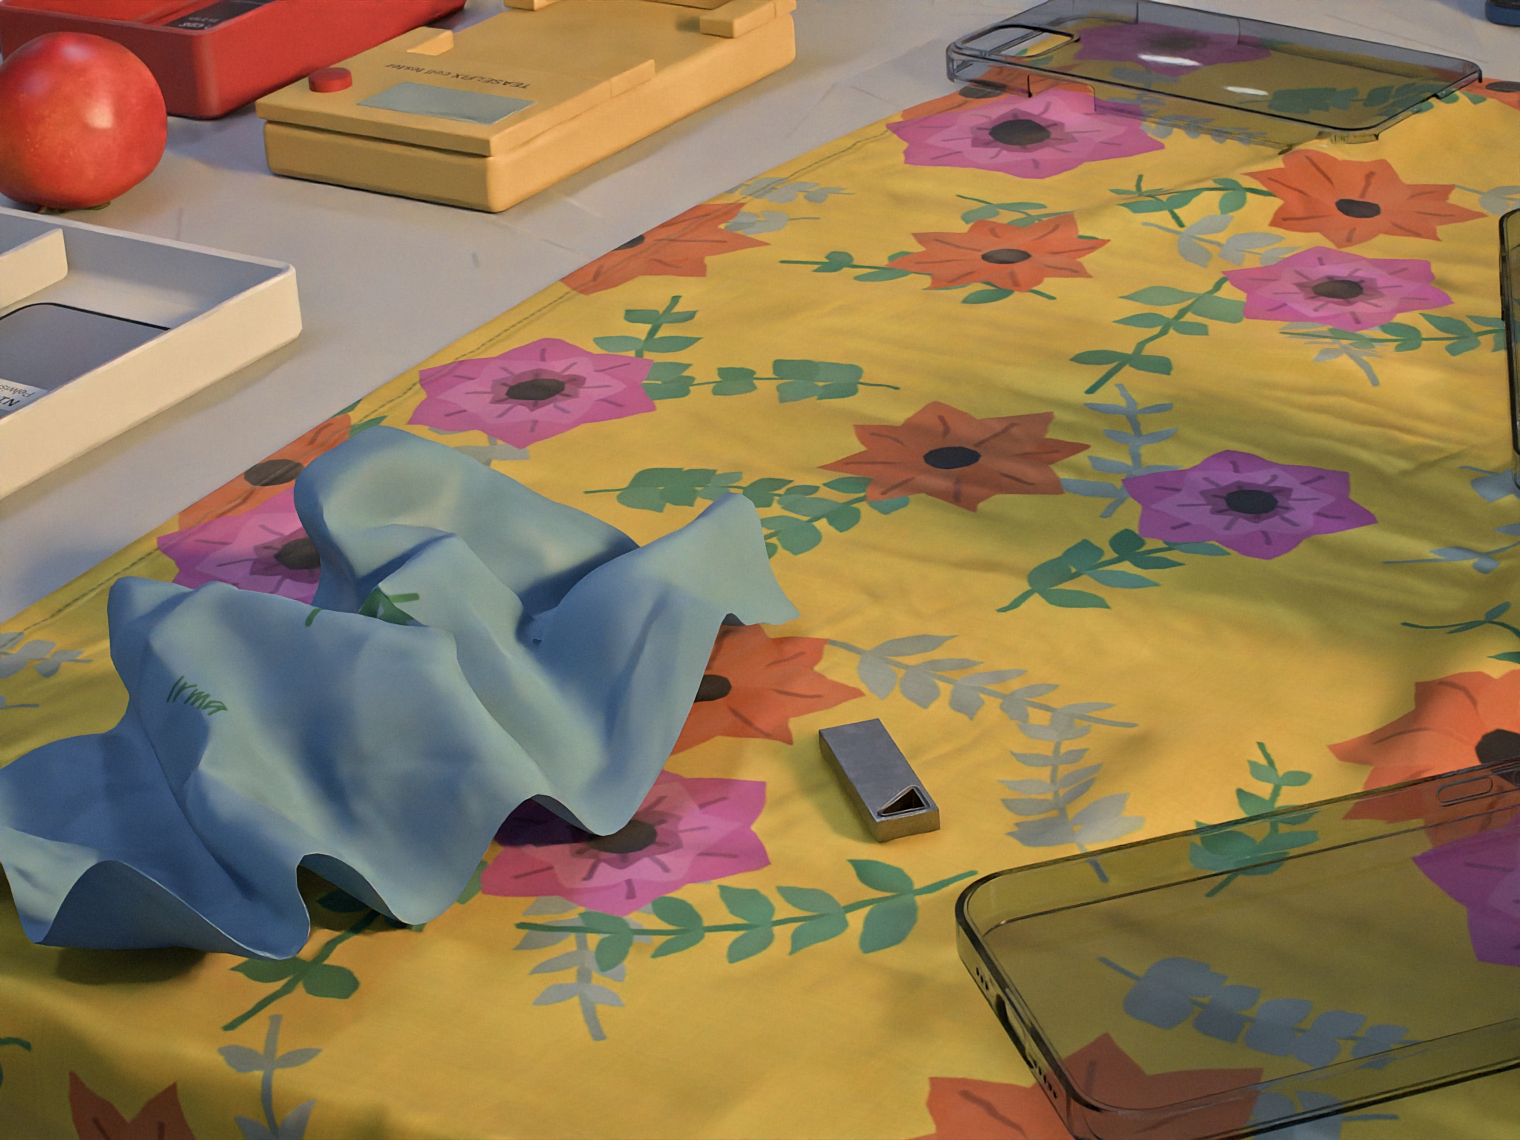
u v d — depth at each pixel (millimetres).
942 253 903
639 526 764
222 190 992
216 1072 579
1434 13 1074
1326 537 736
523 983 599
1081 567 731
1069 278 881
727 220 935
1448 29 1059
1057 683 685
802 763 662
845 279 890
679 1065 573
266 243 948
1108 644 699
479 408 829
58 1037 600
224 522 780
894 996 588
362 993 598
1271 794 640
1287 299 860
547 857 637
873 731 661
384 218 959
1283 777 645
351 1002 596
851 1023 581
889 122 1002
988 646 701
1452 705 649
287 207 974
